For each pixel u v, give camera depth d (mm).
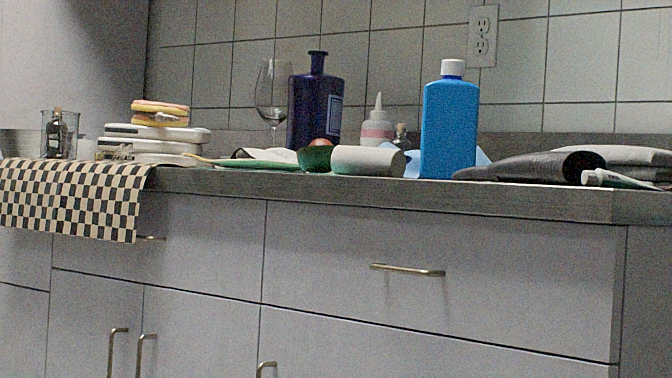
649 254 1378
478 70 2299
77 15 2995
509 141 2215
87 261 2143
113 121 3073
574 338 1374
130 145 2177
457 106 1777
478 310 1480
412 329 1586
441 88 1778
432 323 1534
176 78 3023
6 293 2356
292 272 1737
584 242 1370
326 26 2620
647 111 2023
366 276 1625
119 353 2056
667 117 1994
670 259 1405
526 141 2186
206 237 1890
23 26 2903
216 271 1868
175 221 1953
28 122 2921
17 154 2626
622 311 1352
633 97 2044
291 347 1731
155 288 1986
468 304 1492
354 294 1641
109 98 3063
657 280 1390
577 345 1371
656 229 1385
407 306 1567
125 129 2371
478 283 1481
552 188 1373
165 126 2370
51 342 2223
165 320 1961
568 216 1355
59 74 2970
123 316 2052
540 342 1409
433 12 2390
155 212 1995
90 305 2130
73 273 2176
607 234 1348
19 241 2327
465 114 1776
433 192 1507
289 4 2714
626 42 2059
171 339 1947
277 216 1766
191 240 1919
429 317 1538
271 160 1970
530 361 1418
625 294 1351
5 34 2874
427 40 2399
